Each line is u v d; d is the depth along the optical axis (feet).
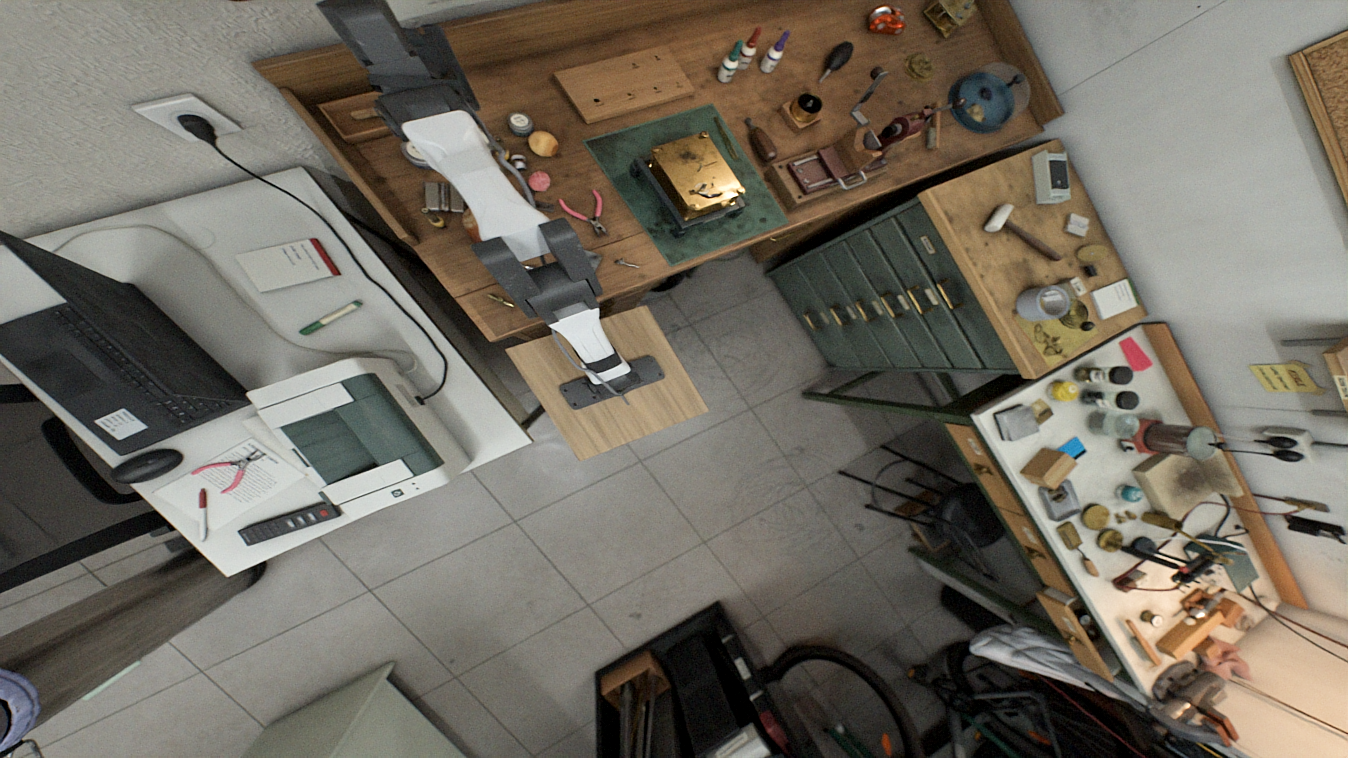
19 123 1.747
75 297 1.773
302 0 1.724
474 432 2.844
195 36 1.696
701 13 2.637
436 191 2.268
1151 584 3.696
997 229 3.058
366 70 2.082
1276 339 3.035
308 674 4.698
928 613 6.716
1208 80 2.553
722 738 4.106
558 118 2.447
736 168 2.708
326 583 4.728
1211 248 3.010
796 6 2.802
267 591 4.596
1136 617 3.656
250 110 2.112
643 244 2.577
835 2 2.871
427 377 2.771
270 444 2.454
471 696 5.106
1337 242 2.544
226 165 2.386
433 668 5.002
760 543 5.998
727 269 5.823
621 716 4.795
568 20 2.279
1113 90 2.908
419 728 4.654
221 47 1.774
